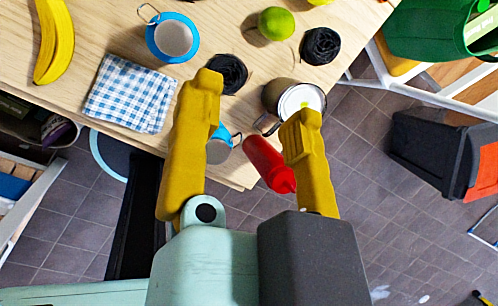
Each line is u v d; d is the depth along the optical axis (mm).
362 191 1790
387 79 954
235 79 511
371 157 1684
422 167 1484
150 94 475
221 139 445
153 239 664
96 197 1343
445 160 1326
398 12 758
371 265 2169
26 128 1012
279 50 520
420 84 1543
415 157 1516
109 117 471
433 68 1519
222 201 1543
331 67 561
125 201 806
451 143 1249
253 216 1647
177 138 135
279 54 523
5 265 1376
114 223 1430
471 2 588
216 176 629
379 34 856
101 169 1290
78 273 1505
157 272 109
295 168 181
